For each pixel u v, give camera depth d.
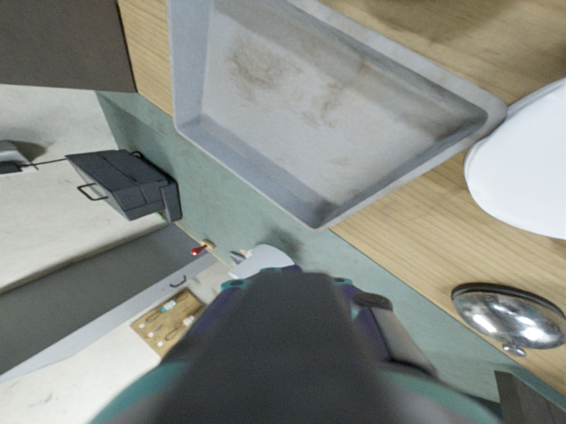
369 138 0.183
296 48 0.172
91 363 1.368
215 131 0.302
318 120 0.200
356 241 0.281
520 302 0.180
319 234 0.318
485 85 0.127
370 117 0.172
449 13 0.118
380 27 0.138
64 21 0.244
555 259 0.163
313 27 0.150
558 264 0.164
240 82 0.224
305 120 0.208
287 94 0.202
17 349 0.744
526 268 0.179
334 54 0.159
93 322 0.894
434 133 0.154
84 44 0.271
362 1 0.135
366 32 0.114
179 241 1.284
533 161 0.101
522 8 0.104
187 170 0.446
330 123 0.195
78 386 1.281
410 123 0.159
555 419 0.228
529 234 0.162
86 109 0.491
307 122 0.208
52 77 0.278
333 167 0.224
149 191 0.467
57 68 0.274
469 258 0.203
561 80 0.099
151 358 1.496
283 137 0.237
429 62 0.107
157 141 0.441
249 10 0.174
